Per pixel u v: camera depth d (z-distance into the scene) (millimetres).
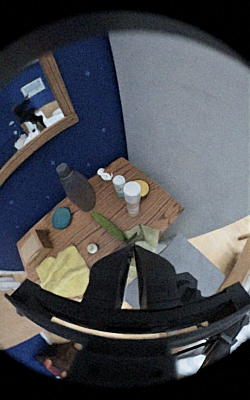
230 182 224
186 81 137
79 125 363
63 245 449
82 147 448
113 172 581
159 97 236
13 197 353
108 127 452
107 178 548
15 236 473
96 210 501
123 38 91
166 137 343
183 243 510
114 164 605
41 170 386
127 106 363
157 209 461
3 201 321
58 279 374
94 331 724
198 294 254
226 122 138
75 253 420
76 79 213
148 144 450
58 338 615
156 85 206
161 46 80
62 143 373
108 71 236
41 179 413
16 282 995
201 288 371
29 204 440
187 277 417
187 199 465
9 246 470
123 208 486
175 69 125
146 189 478
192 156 304
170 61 111
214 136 193
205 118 180
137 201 333
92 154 513
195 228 533
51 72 140
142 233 426
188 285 347
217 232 1050
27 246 385
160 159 455
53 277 366
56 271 383
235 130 130
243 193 193
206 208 381
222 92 92
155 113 298
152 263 68
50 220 514
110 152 579
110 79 269
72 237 460
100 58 177
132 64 180
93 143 470
